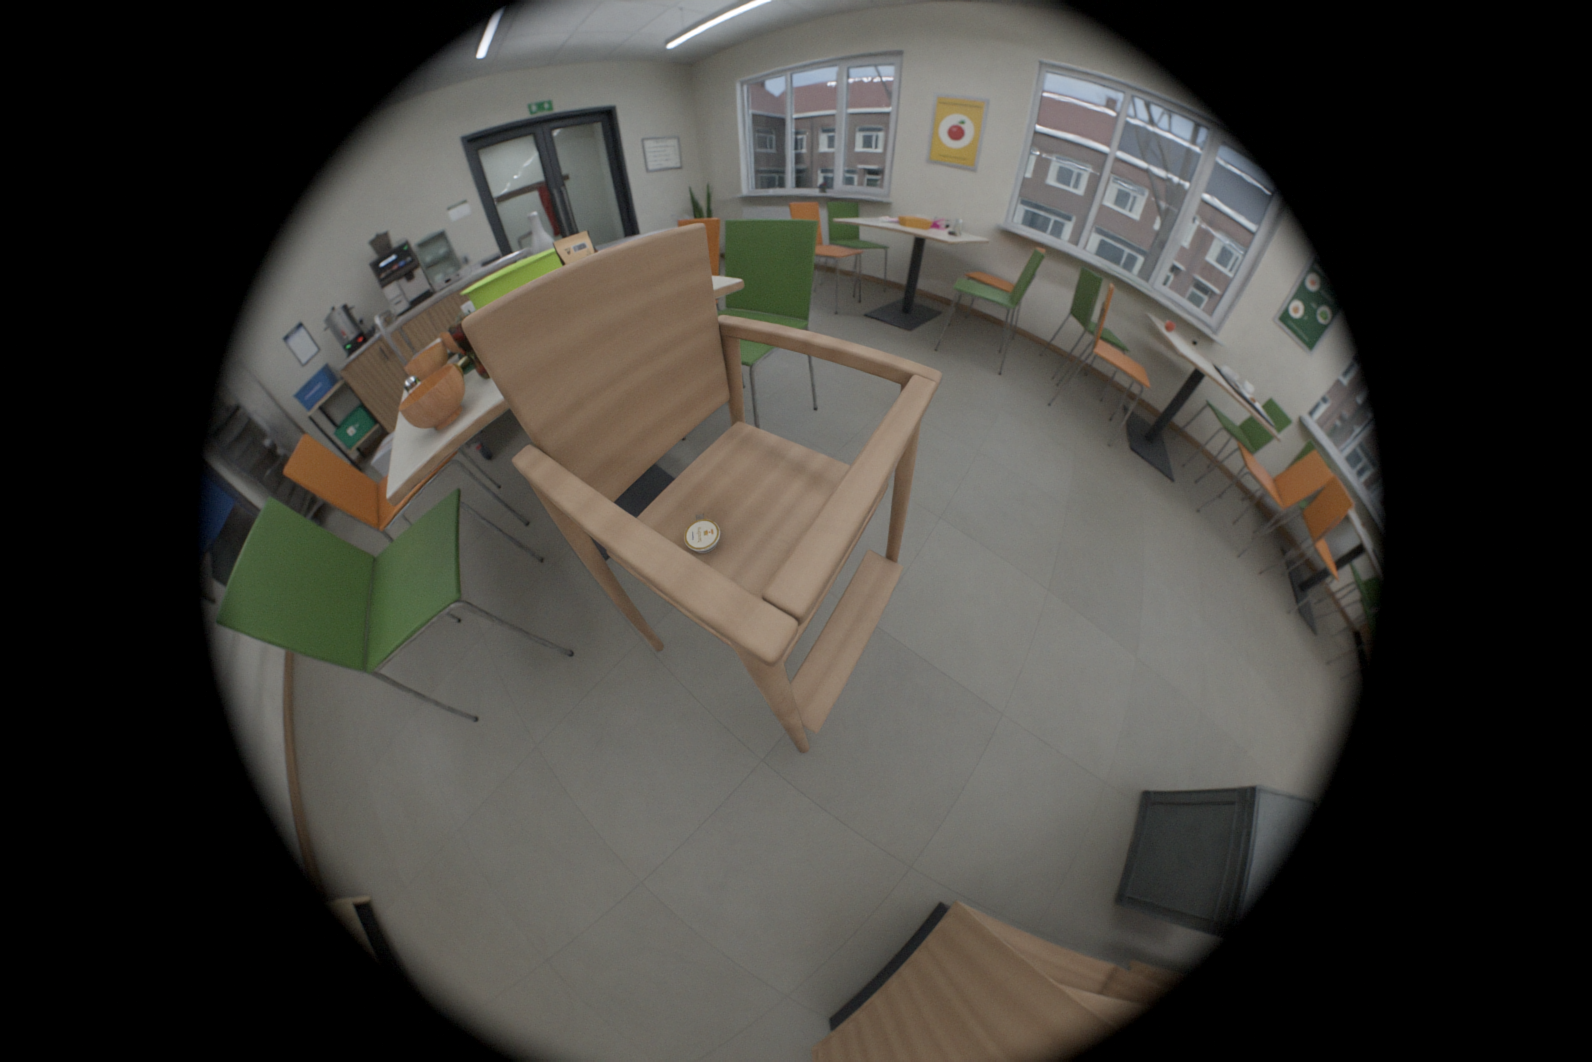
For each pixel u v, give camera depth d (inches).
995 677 32.37
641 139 77.86
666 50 43.60
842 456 51.85
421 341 58.45
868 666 34.05
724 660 34.57
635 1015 10.32
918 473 49.89
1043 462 52.41
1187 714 24.63
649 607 37.92
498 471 52.96
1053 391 68.64
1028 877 18.88
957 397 62.88
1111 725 26.83
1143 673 29.67
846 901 20.15
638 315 11.59
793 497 18.70
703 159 101.87
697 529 16.65
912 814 24.98
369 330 47.59
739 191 109.56
